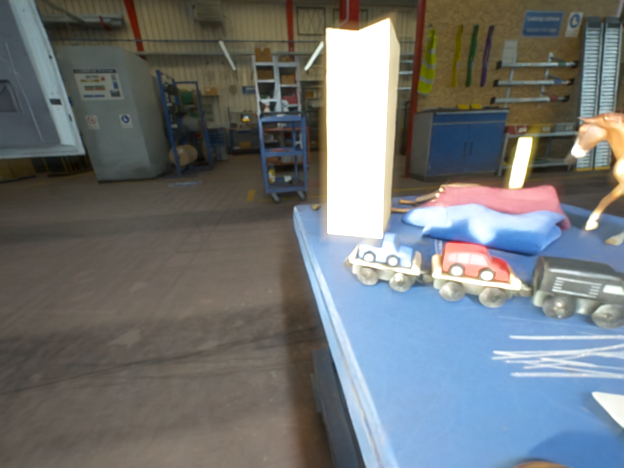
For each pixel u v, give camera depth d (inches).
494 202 14.46
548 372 6.67
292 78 200.93
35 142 81.27
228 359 36.61
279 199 114.01
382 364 7.09
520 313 8.77
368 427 6.26
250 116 379.26
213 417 29.20
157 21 338.36
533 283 8.85
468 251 8.79
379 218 14.81
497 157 146.15
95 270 62.85
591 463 4.88
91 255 71.03
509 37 143.52
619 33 149.58
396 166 207.49
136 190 155.14
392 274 10.15
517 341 7.65
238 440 26.92
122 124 175.40
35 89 77.26
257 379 33.48
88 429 28.50
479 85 149.52
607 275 7.54
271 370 34.66
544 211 13.53
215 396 31.52
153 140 195.24
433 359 7.18
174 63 355.92
